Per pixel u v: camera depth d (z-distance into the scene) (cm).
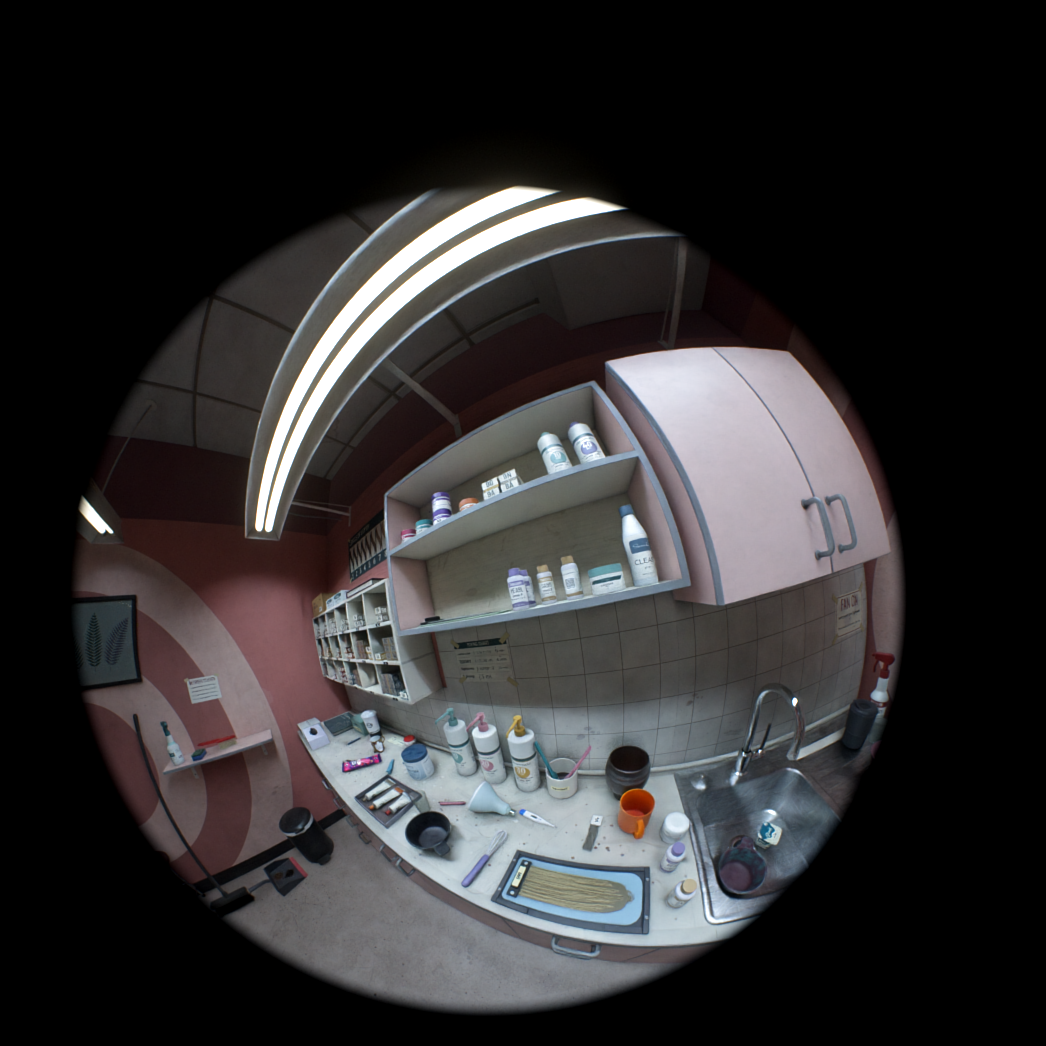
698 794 21.3
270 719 74.6
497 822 36.7
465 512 46.0
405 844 28.6
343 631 84.9
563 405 35.0
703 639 33.9
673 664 38.1
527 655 58.2
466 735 62.9
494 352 55.8
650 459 28.7
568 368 42.8
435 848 25.4
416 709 85.4
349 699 129.4
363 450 109.4
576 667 51.3
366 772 59.8
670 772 33.4
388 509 62.6
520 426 42.6
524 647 58.6
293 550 112.1
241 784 38.5
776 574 12.6
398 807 41.5
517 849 26.9
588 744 49.0
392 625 62.8
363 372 27.8
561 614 53.0
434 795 49.5
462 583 68.4
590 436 33.7
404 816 39.1
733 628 29.1
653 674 40.8
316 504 129.9
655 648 40.7
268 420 26.4
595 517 47.1
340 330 14.3
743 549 16.0
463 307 36.7
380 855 57.1
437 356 65.0
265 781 52.9
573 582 40.4
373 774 59.0
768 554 13.3
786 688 11.9
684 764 32.4
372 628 73.5
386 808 41.4
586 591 49.7
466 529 54.9
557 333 40.3
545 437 38.4
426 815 36.8
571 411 36.9
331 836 61.2
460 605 69.3
